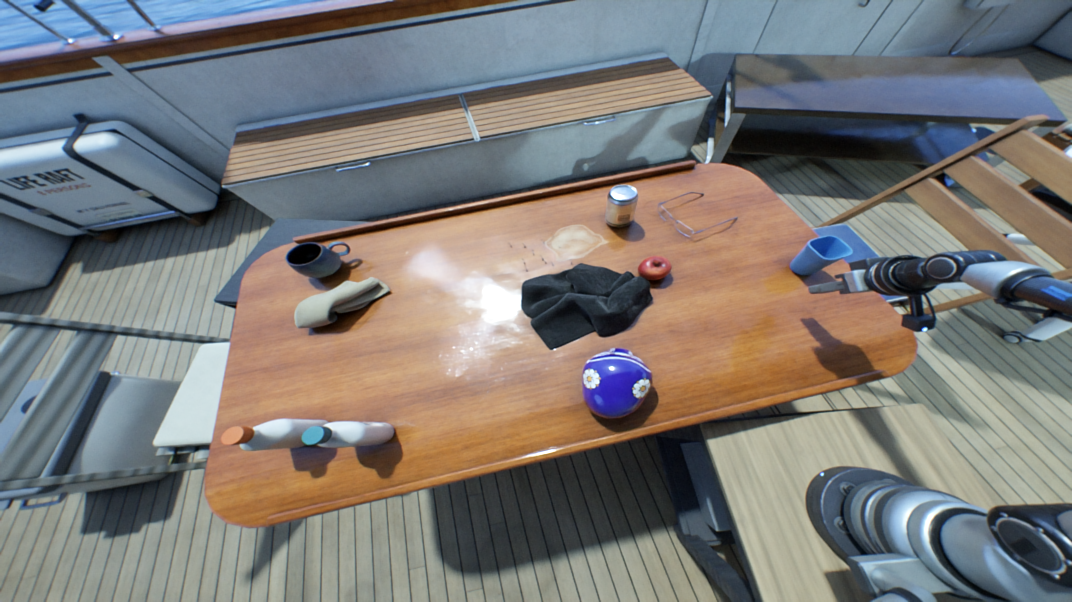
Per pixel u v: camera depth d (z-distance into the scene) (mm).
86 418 1097
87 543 1174
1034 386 1251
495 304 762
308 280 831
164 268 1829
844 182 1853
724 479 615
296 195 1670
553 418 625
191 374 958
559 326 716
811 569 543
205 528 1176
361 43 1560
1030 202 809
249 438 506
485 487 1189
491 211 918
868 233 1663
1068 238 761
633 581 1032
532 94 1745
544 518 1131
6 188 1566
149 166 1643
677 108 1687
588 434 607
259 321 777
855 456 621
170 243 1927
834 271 753
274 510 575
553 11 1609
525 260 823
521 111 1668
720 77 2143
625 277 743
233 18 1425
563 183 1988
